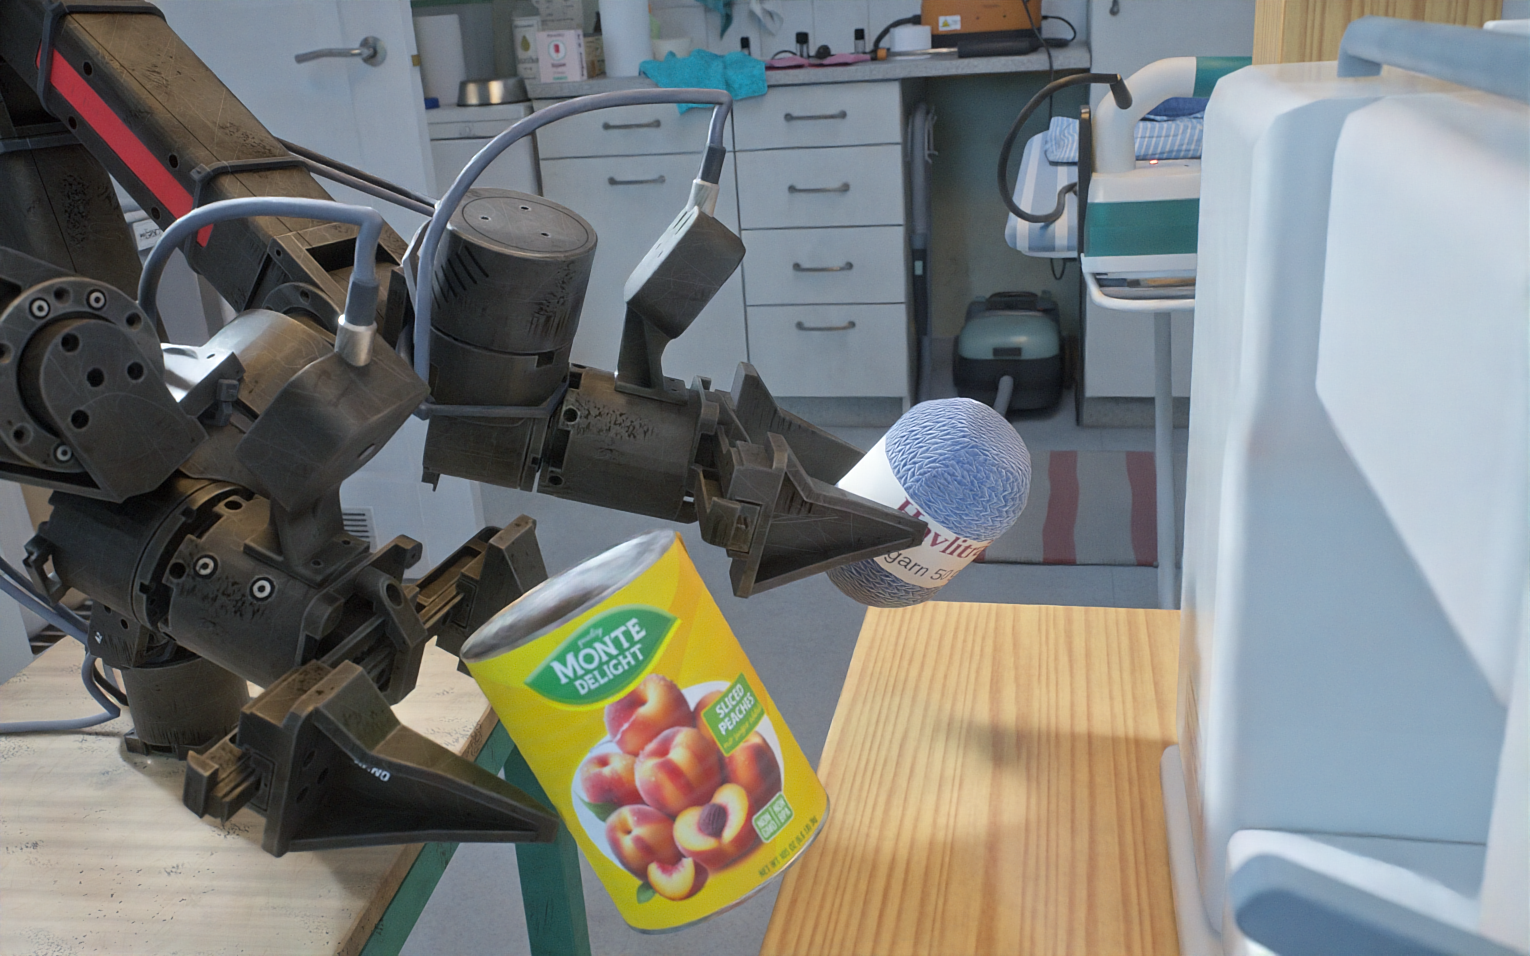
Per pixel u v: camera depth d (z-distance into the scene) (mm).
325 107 2339
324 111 2342
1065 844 518
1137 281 884
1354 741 384
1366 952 166
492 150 480
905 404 3304
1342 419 291
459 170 3321
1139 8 2863
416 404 425
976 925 477
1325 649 377
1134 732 591
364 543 447
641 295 514
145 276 437
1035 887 495
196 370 456
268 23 2309
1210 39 2853
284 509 418
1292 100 321
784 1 3590
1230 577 381
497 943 1597
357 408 392
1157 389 1563
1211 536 403
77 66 573
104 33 577
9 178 628
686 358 3369
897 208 3123
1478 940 169
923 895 495
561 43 3217
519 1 3757
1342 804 391
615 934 1599
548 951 918
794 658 2234
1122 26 2882
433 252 483
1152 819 530
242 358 475
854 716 620
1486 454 192
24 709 786
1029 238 1046
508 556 467
